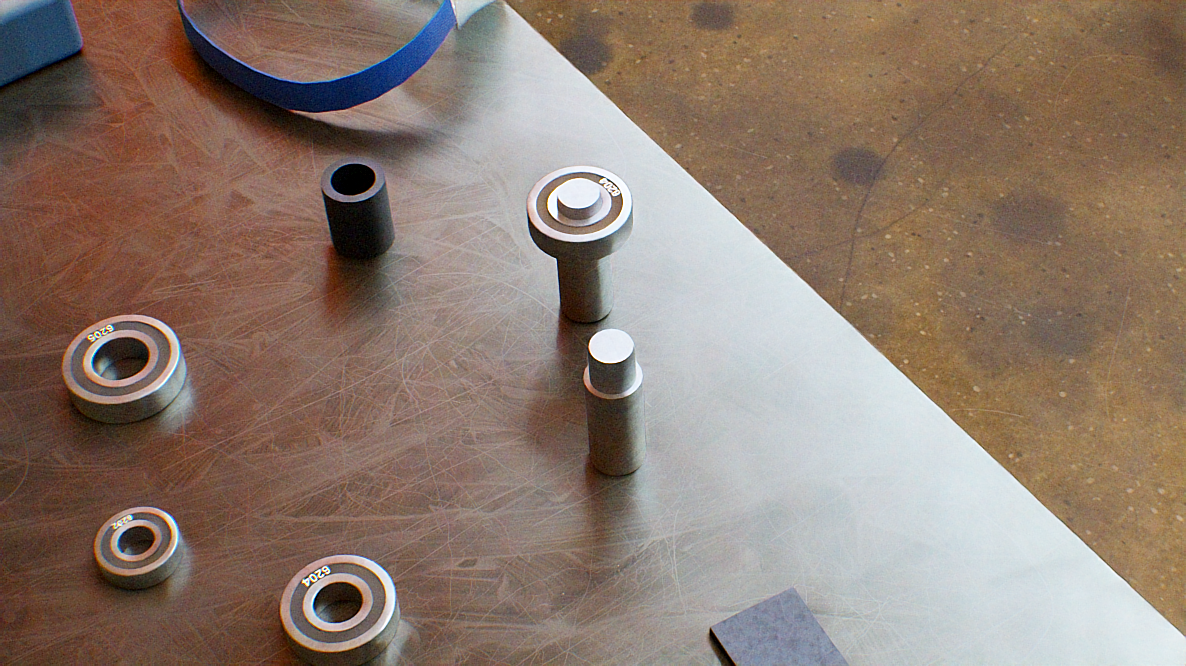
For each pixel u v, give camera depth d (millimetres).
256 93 1076
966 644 867
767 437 937
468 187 1038
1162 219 2231
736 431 939
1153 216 2233
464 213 1026
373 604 863
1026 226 2223
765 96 2351
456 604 879
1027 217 2231
